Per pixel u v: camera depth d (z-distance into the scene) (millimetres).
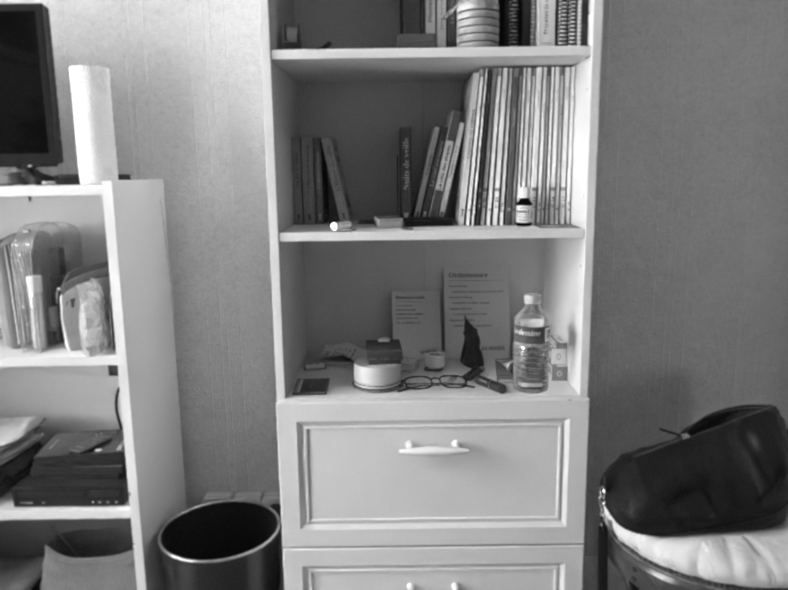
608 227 1567
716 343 1616
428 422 1266
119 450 1402
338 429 1270
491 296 1543
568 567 1312
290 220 1365
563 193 1312
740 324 1608
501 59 1200
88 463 1393
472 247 1546
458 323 1534
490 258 1551
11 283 1333
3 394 1588
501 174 1313
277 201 1216
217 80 1508
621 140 1532
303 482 1287
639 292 1594
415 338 1536
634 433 1655
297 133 1481
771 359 1623
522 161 1304
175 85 1509
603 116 1523
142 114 1520
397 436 1273
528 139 1300
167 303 1523
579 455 1272
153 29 1488
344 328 1579
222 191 1551
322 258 1550
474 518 1299
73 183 1340
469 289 1546
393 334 1533
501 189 1313
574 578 1316
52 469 1391
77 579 1443
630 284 1590
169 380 1530
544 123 1296
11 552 1659
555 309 1455
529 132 1295
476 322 1535
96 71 1277
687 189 1552
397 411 1256
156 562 1434
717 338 1614
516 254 1549
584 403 1254
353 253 1548
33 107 1313
